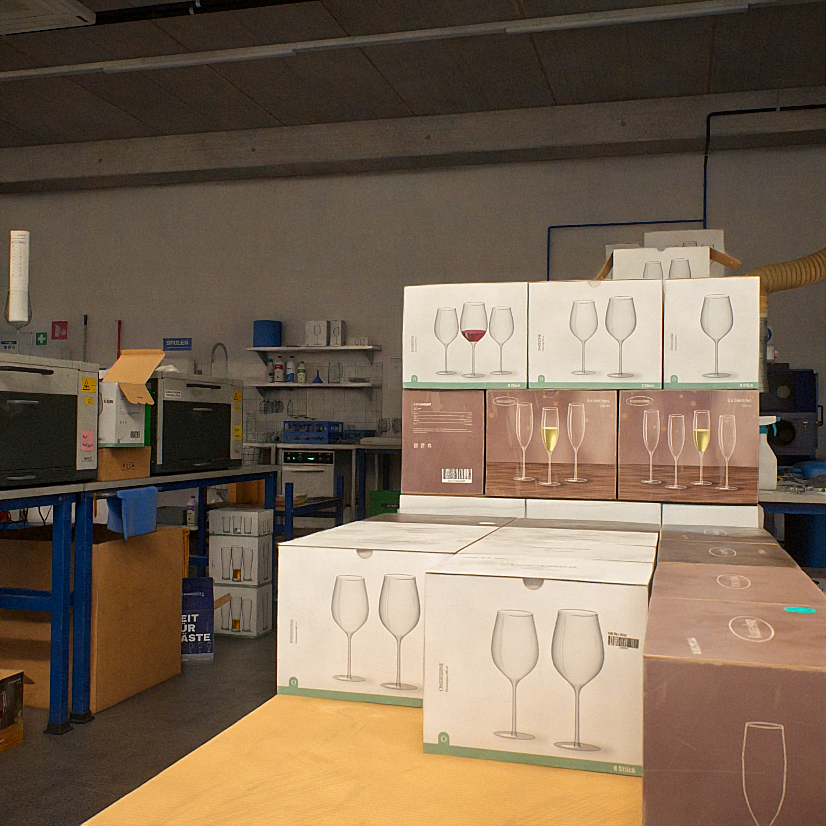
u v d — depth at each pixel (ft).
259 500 18.013
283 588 4.986
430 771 3.896
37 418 10.104
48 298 30.633
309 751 4.122
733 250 25.173
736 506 6.596
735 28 19.345
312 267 28.277
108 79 22.656
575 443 6.872
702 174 25.414
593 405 6.843
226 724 11.030
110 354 30.004
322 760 4.010
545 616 3.981
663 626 3.022
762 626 3.043
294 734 4.352
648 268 9.747
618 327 6.806
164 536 12.815
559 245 26.376
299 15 18.968
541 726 3.978
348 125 25.589
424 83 22.652
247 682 12.833
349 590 4.892
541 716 3.979
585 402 6.858
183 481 13.280
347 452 26.677
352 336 27.910
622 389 6.947
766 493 10.381
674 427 6.690
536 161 26.586
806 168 24.738
